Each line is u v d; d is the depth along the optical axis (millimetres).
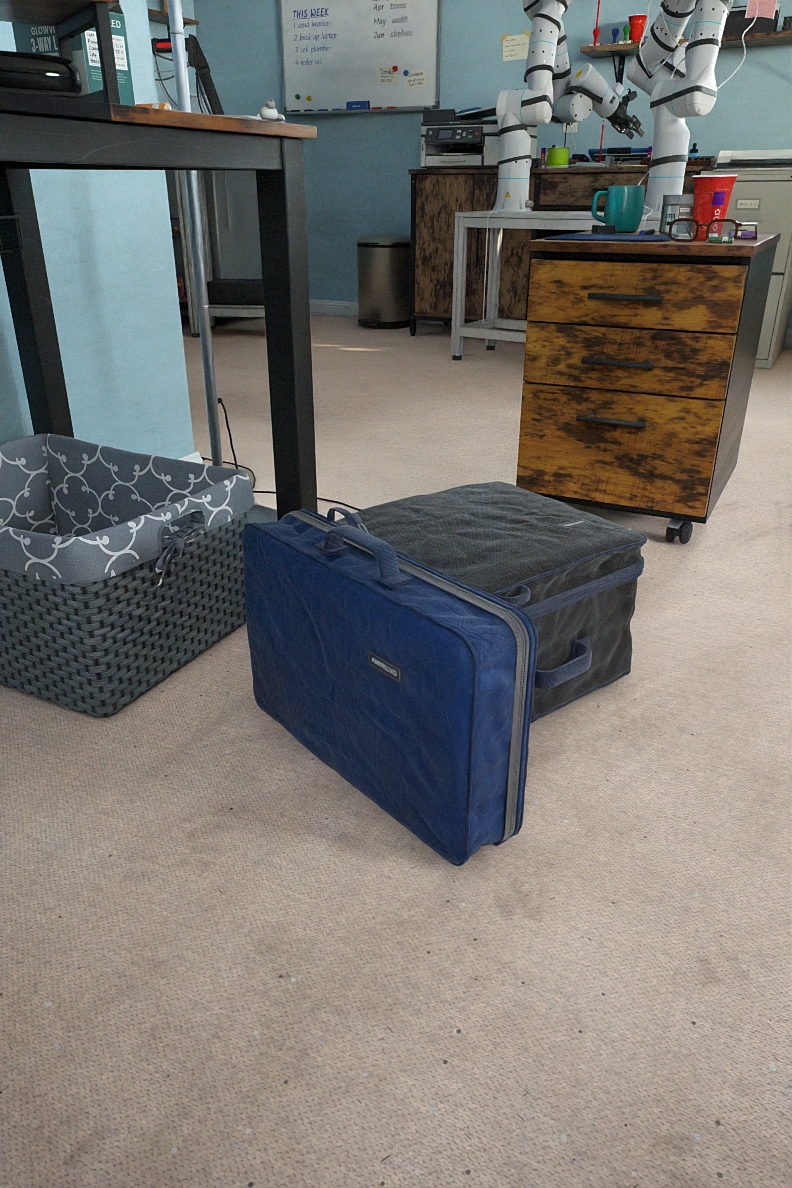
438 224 4076
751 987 818
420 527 1178
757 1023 784
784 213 3325
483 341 4204
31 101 813
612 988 816
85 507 1575
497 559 1095
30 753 1148
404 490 2145
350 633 970
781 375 3438
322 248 4884
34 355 1530
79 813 1039
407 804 974
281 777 1101
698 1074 739
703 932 877
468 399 3063
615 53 3780
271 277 1259
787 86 3667
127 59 1272
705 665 1363
